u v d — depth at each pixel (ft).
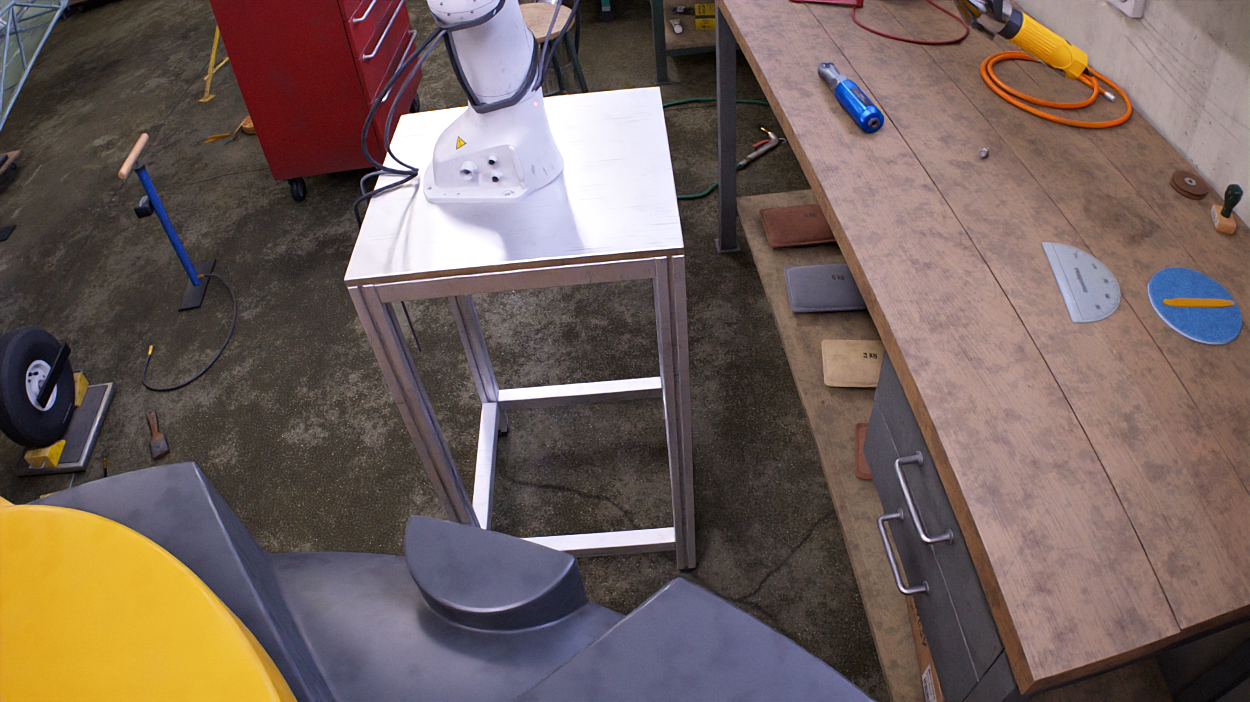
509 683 1.441
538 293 7.895
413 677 1.436
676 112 10.211
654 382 6.345
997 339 3.027
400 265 3.598
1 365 5.942
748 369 6.981
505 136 3.727
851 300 6.484
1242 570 2.166
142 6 17.242
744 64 11.086
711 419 6.622
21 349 6.171
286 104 8.371
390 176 4.152
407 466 6.494
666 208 3.741
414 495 6.281
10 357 6.019
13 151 11.426
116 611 1.150
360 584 1.685
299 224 9.141
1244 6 3.199
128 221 9.698
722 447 6.410
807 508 5.935
